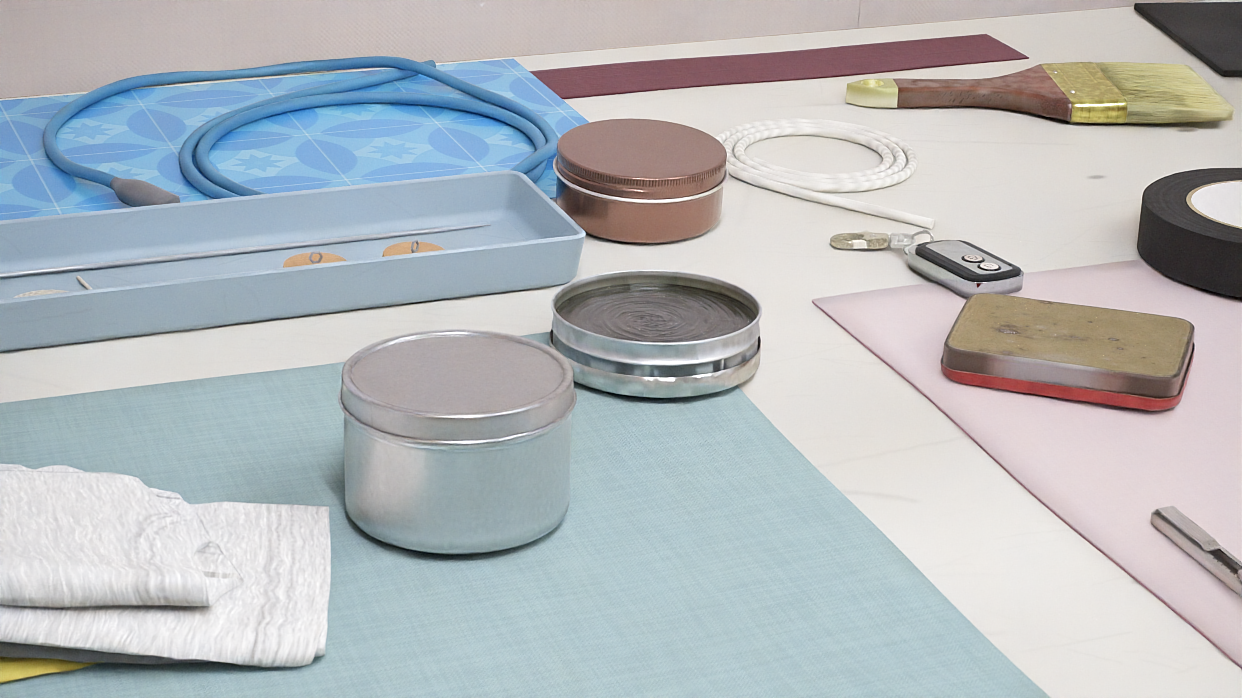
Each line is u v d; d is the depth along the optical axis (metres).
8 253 1.054
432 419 0.815
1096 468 0.925
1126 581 0.849
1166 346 0.989
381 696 0.758
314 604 0.792
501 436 0.821
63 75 1.413
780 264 1.109
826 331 1.040
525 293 1.065
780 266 1.106
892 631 0.807
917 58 1.409
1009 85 1.328
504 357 0.868
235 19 1.440
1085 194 1.211
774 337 1.032
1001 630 0.815
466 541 0.832
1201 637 0.816
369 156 1.214
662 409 0.957
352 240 1.100
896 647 0.797
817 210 1.175
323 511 0.852
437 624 0.799
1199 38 1.458
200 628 0.764
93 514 0.798
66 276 1.051
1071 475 0.919
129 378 0.968
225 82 1.312
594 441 0.929
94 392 0.951
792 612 0.816
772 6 1.577
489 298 1.058
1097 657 0.801
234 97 1.290
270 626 0.772
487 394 0.836
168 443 0.912
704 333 0.979
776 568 0.843
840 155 1.250
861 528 0.873
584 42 1.535
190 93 1.293
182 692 0.755
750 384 0.987
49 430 0.918
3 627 0.748
